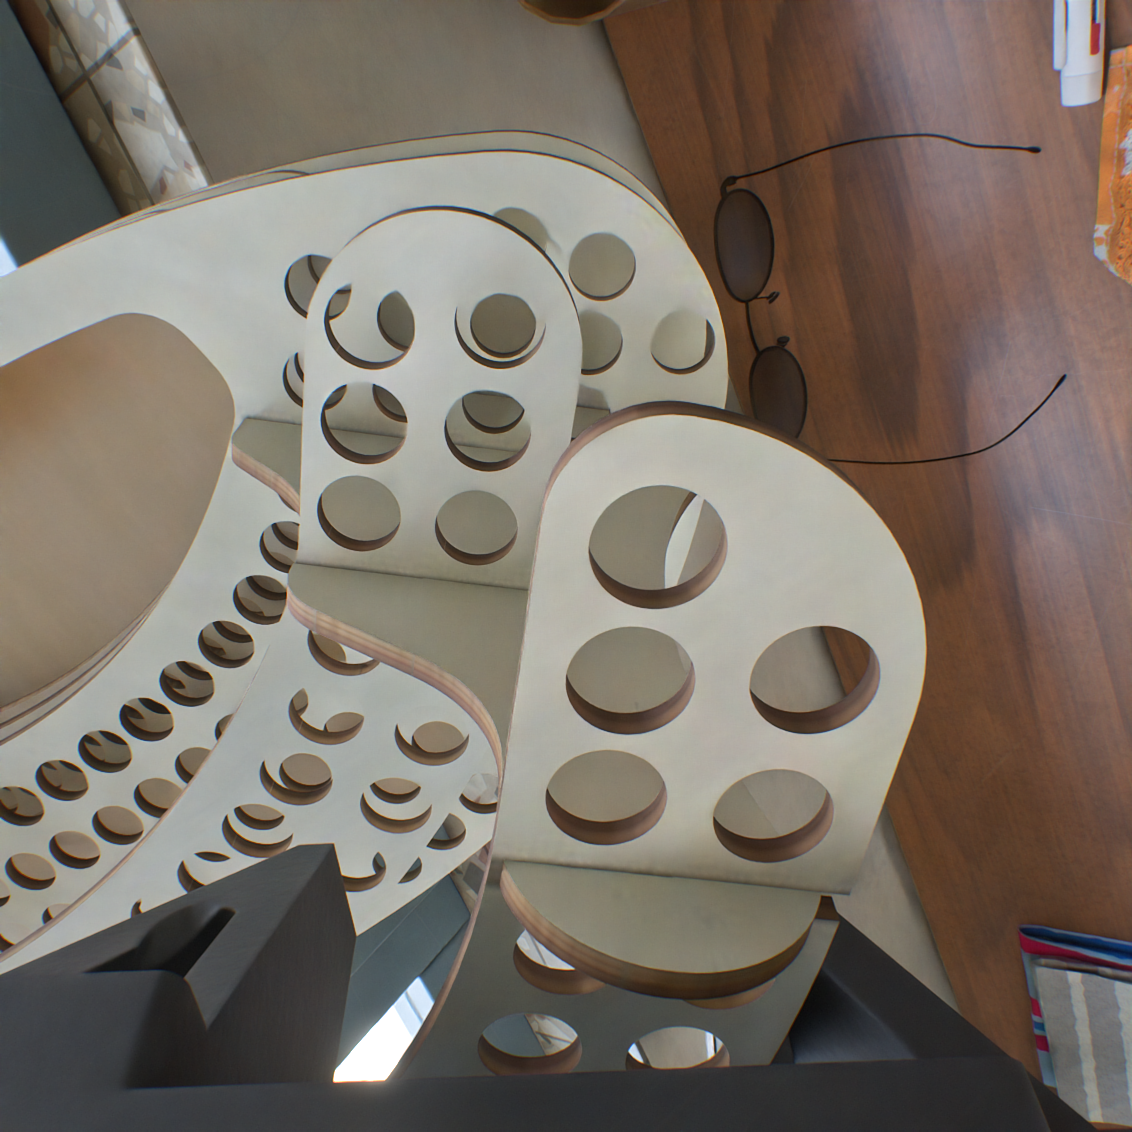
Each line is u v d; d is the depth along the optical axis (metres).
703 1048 0.505
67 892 0.197
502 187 0.139
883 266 0.468
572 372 0.108
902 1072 0.066
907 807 0.617
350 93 0.395
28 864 0.226
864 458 0.520
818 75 0.444
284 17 0.376
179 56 0.345
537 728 0.076
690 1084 0.066
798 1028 0.111
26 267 0.144
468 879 0.436
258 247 0.142
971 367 0.468
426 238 0.102
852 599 0.071
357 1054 0.619
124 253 0.143
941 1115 0.064
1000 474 0.485
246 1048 0.089
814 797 0.594
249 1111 0.067
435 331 0.106
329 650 0.200
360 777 0.133
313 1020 0.109
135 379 0.176
